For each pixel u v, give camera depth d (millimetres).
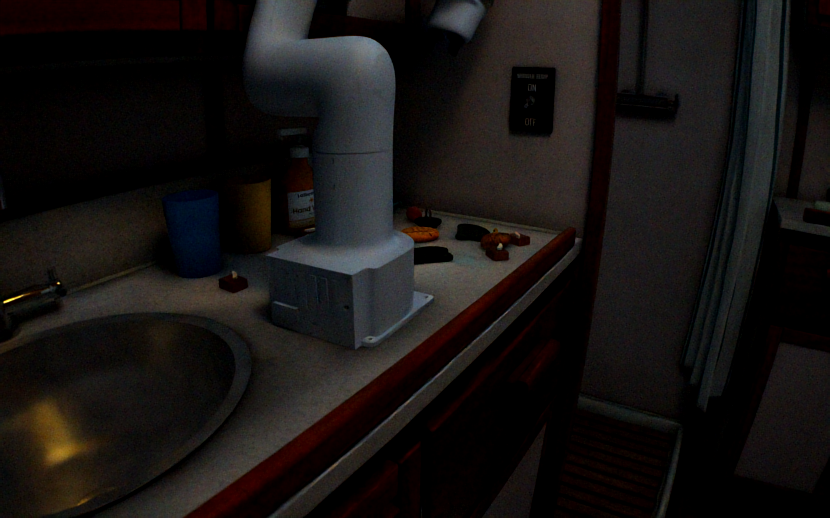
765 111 1032
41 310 535
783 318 1048
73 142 567
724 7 1160
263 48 493
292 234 825
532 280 615
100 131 596
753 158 1033
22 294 483
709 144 1293
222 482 306
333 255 498
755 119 1009
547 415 851
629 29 1322
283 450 297
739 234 1097
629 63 1352
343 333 478
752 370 1119
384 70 457
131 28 433
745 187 1067
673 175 1374
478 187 897
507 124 834
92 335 505
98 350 510
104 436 493
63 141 555
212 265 650
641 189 1437
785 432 1085
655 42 1294
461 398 500
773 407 1092
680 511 1264
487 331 518
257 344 483
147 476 302
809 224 951
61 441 465
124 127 624
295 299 495
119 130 618
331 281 464
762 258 1257
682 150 1340
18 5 337
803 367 1030
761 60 966
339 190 482
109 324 512
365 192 484
